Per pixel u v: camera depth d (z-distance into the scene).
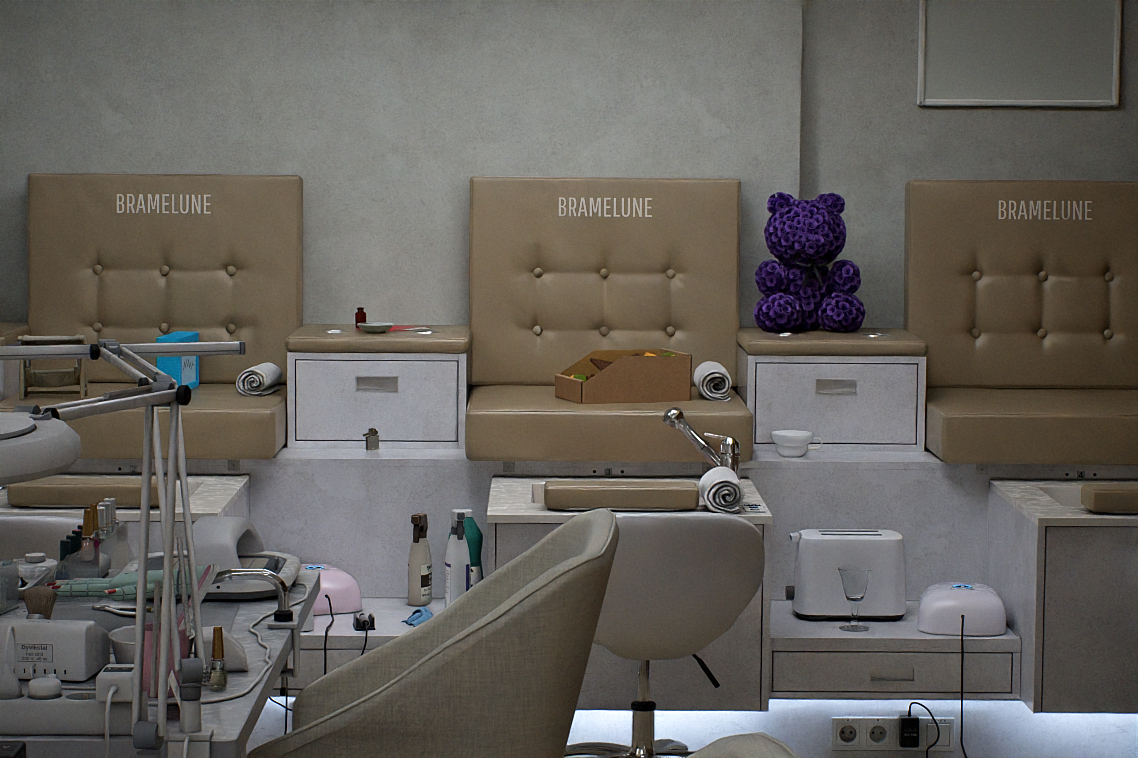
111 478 6.061
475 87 7.165
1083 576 5.980
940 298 7.108
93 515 4.062
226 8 7.136
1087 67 7.243
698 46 7.161
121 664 3.150
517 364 7.099
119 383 7.090
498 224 7.087
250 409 6.517
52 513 5.930
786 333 6.972
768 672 5.992
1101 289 7.116
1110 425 6.539
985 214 7.103
